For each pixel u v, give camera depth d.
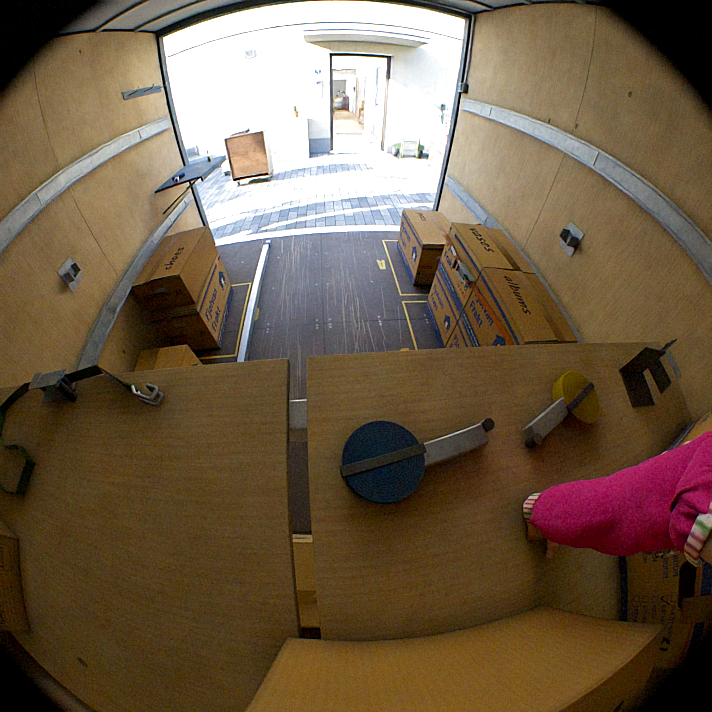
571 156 0.608
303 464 1.246
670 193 0.251
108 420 0.312
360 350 1.598
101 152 0.614
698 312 0.281
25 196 0.294
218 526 0.255
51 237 0.510
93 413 0.316
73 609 0.131
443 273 1.437
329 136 3.732
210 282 1.443
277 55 2.149
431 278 1.856
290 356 1.570
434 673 0.113
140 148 0.899
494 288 0.956
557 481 0.279
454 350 0.388
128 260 1.074
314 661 0.142
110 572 0.193
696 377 0.308
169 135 1.132
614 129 0.332
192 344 1.512
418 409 0.338
